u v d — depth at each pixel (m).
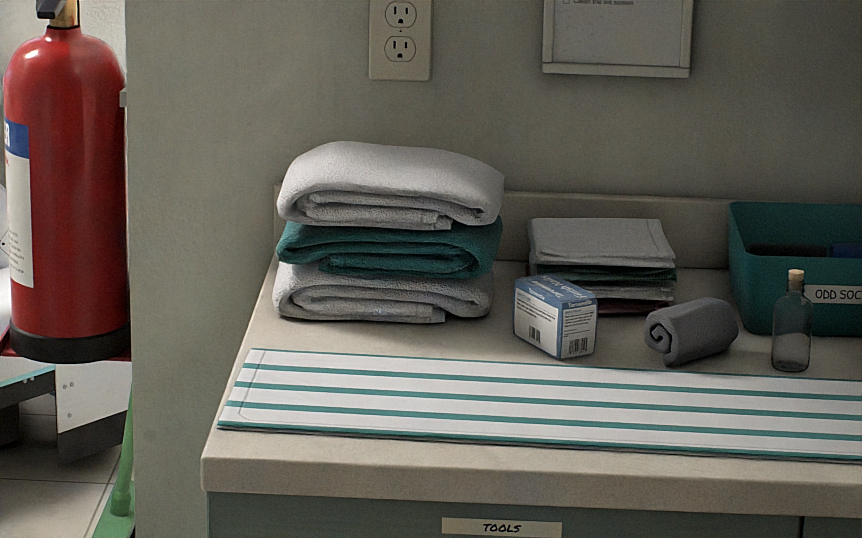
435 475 2.109
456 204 2.433
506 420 2.203
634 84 2.598
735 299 2.533
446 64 2.603
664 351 2.346
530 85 2.605
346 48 2.603
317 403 2.232
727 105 2.600
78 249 2.757
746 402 2.258
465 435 2.165
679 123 2.610
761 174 2.624
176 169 2.659
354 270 2.441
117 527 3.799
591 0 2.563
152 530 2.807
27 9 5.114
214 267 2.695
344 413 2.210
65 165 2.720
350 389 2.267
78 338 2.791
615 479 2.101
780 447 2.154
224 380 2.739
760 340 2.432
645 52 2.578
